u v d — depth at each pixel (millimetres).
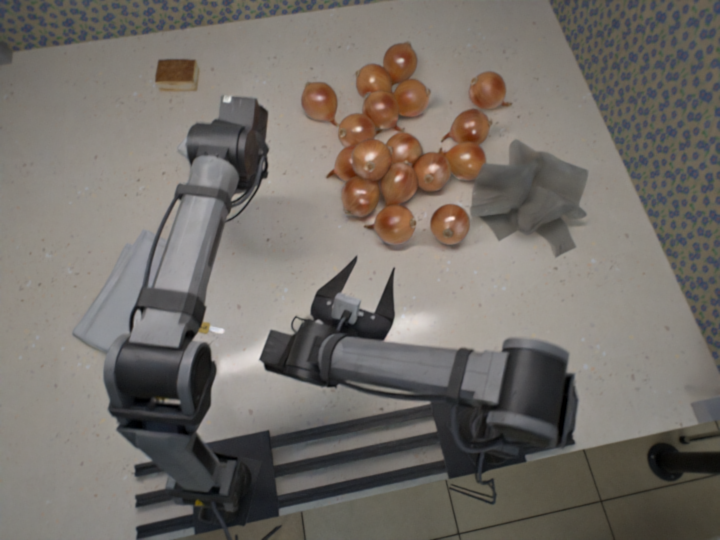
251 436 805
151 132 1054
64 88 1095
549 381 414
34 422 835
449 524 1424
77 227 970
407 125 1068
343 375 544
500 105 1091
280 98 1091
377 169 885
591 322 910
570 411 467
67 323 899
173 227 506
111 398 451
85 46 1140
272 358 643
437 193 1007
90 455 817
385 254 956
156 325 453
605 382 870
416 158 974
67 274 934
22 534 773
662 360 885
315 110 1014
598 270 948
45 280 929
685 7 807
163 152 1036
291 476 808
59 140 1044
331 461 799
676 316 916
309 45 1148
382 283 934
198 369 452
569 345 894
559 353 424
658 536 1418
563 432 462
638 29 922
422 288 931
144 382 438
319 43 1151
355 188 920
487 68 1129
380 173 895
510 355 436
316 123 1067
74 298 916
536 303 922
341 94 1097
